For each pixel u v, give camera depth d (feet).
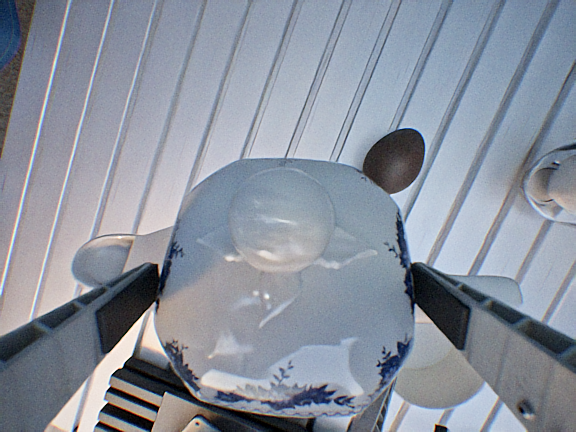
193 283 0.256
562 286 1.093
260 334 0.234
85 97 1.128
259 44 1.050
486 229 1.066
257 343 0.235
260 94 1.072
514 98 1.003
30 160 1.179
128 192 1.162
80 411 1.343
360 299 0.243
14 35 1.097
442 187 1.060
